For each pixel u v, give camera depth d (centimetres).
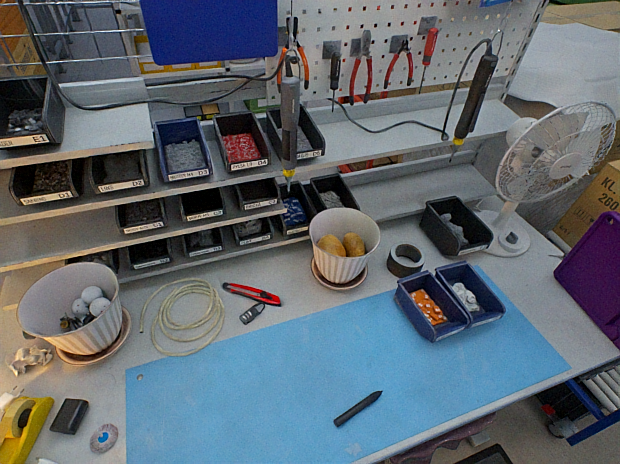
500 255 112.8
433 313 94.2
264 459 71.4
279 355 86.9
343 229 104.1
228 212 95.4
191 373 82.9
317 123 102.5
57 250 83.8
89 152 68.6
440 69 105.1
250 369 84.1
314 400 79.8
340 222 102.7
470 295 99.1
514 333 94.0
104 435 72.9
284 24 82.1
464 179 131.1
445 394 82.0
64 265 86.9
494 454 157.9
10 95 71.6
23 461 69.2
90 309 80.5
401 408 79.4
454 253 106.0
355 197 120.7
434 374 85.2
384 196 122.1
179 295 97.2
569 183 104.3
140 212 90.6
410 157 210.1
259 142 89.6
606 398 139.4
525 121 100.3
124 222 87.6
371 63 91.7
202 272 104.1
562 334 94.6
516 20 103.0
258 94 92.5
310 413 77.8
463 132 90.0
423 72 99.0
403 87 104.8
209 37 76.1
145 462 70.3
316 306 97.4
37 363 81.8
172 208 94.8
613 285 91.6
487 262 111.5
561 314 99.0
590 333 95.2
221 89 88.6
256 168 88.9
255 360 85.7
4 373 81.6
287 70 65.9
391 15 89.4
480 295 97.9
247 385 81.5
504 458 157.1
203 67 303.8
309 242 114.4
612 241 90.6
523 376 85.8
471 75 110.5
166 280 101.6
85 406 75.2
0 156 66.8
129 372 82.5
